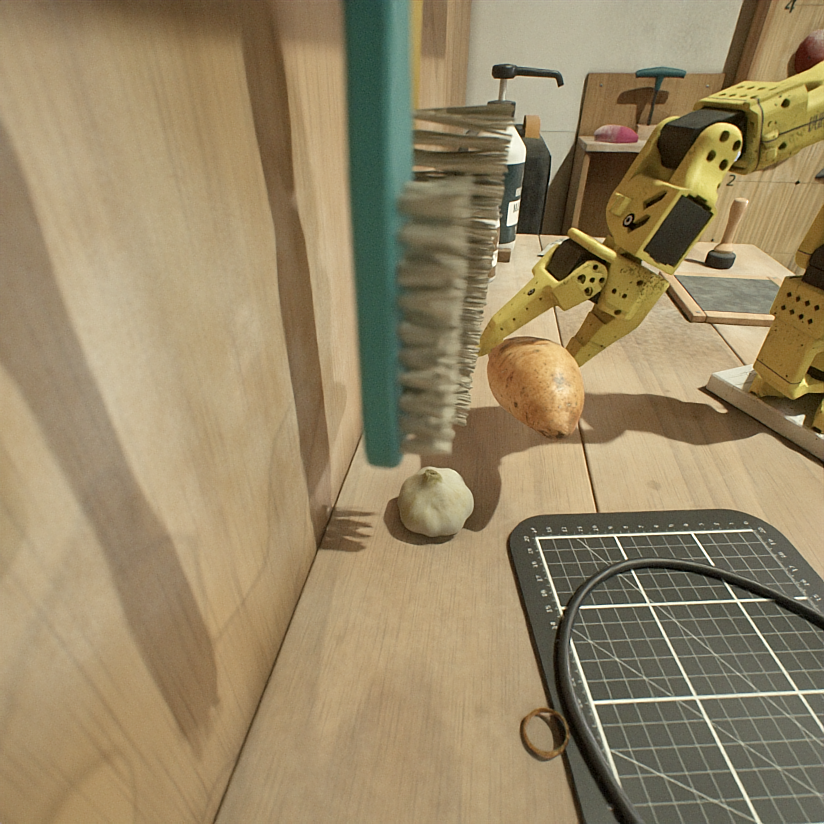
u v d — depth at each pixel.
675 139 0.279
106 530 0.126
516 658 0.257
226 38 0.160
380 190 0.081
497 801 0.207
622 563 0.294
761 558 0.305
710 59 1.401
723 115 0.266
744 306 0.607
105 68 0.112
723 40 1.374
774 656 0.254
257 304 0.200
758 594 0.284
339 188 0.294
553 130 1.552
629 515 0.333
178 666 0.166
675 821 0.198
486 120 0.184
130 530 0.135
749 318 0.580
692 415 0.435
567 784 0.212
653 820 0.199
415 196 0.084
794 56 1.303
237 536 0.201
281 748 0.223
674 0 1.343
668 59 1.414
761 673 0.247
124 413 0.129
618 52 1.422
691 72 1.423
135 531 0.137
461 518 0.311
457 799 0.207
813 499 0.351
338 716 0.234
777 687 0.241
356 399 0.386
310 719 0.232
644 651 0.256
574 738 0.223
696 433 0.414
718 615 0.273
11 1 0.090
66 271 0.107
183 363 0.153
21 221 0.096
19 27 0.092
